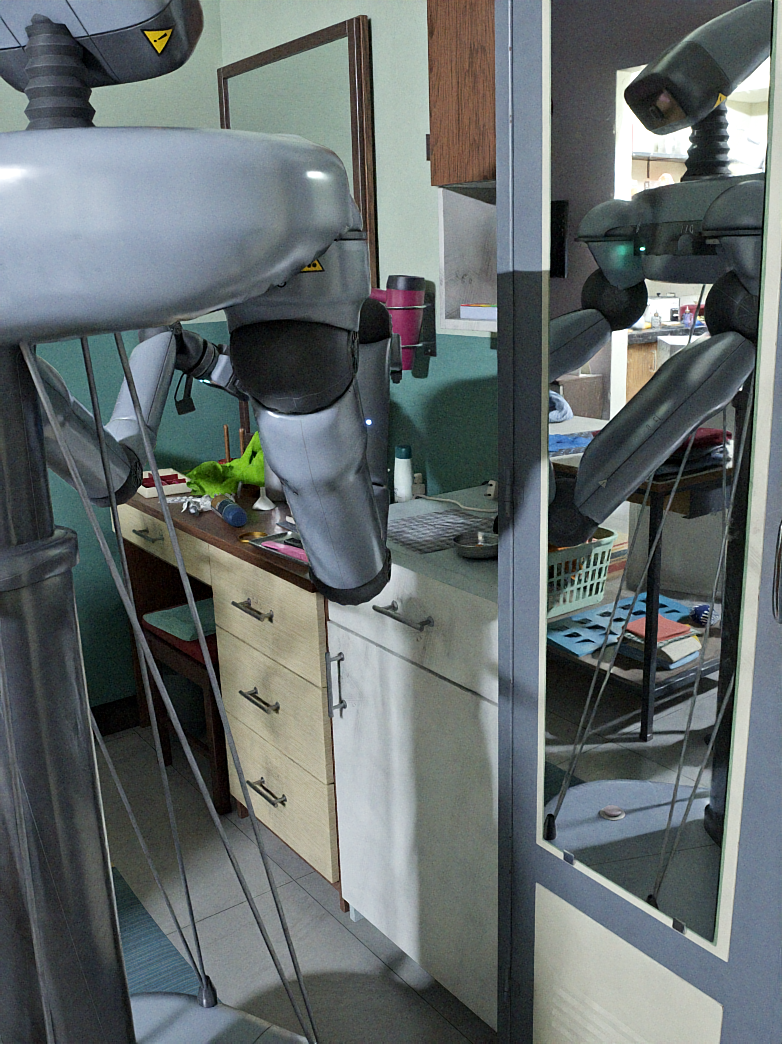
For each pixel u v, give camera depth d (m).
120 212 0.625
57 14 0.848
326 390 0.865
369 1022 1.737
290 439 0.907
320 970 1.872
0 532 0.812
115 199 0.623
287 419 0.896
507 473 1.202
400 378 1.471
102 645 2.786
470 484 2.124
